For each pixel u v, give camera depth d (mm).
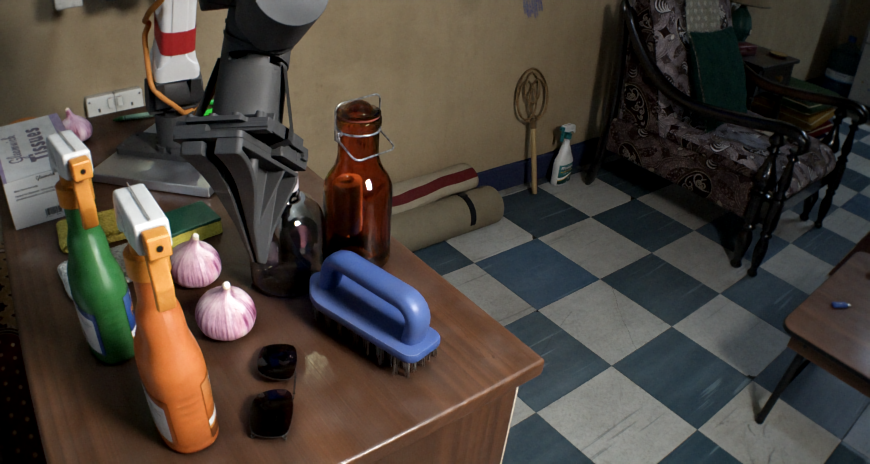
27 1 1265
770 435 1461
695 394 1594
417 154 2219
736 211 2079
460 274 2036
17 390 925
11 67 1306
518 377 598
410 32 1966
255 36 443
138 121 1091
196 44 1571
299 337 624
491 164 2477
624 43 2304
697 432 1475
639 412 1536
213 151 453
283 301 672
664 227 2378
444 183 2208
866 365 1219
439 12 1997
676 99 2166
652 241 2281
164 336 439
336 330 637
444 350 620
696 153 2186
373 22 1868
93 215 484
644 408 1548
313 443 508
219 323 590
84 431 491
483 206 2223
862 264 1589
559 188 2613
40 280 668
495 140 2429
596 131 2810
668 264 2149
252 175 457
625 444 1443
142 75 1519
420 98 2113
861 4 4102
